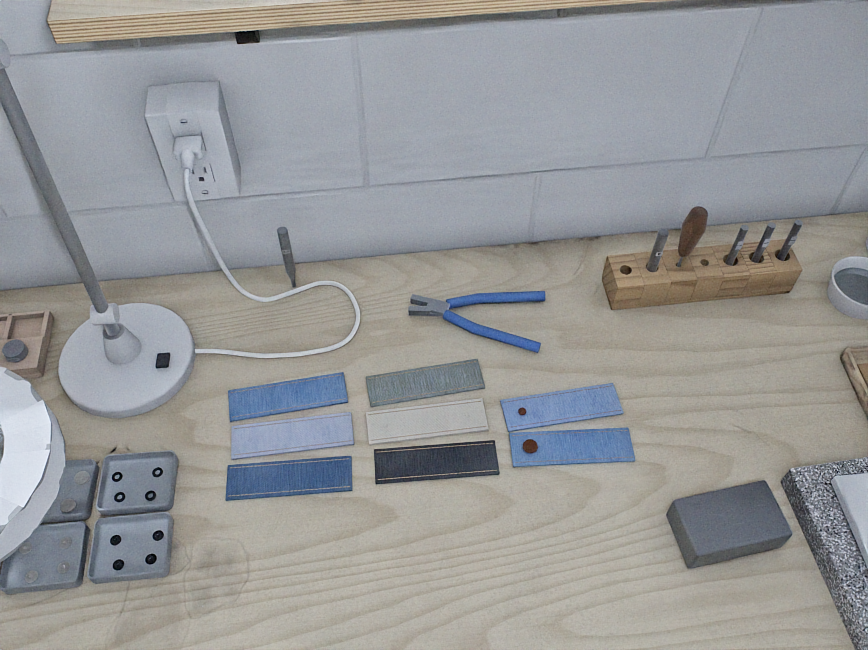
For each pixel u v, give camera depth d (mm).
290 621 774
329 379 931
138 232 967
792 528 830
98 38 578
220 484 858
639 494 851
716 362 949
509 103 881
